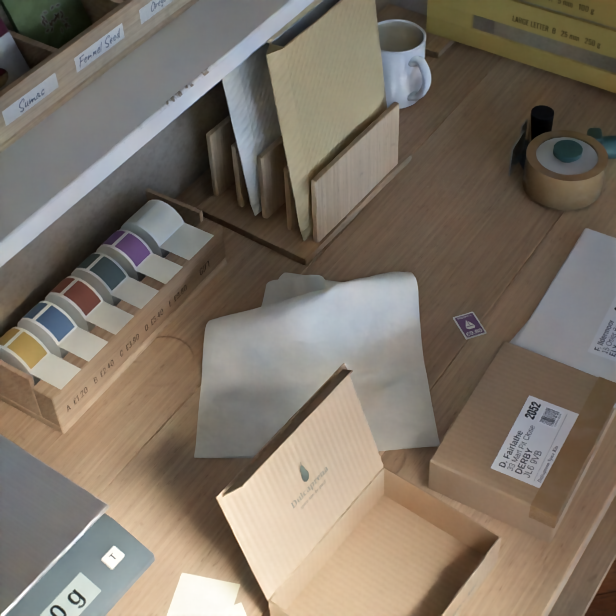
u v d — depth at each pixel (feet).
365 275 4.343
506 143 4.865
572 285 4.212
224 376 3.990
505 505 3.484
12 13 2.955
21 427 3.895
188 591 3.432
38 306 3.930
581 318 4.096
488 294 4.248
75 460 3.790
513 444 3.570
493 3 5.080
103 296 4.078
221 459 3.770
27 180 2.774
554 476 3.480
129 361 4.054
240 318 3.996
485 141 4.880
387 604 3.373
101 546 3.436
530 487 3.457
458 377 3.975
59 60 2.900
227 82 4.114
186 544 3.549
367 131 4.381
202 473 3.733
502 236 4.464
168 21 3.227
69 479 3.561
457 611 3.309
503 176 4.715
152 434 3.854
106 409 3.936
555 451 3.545
